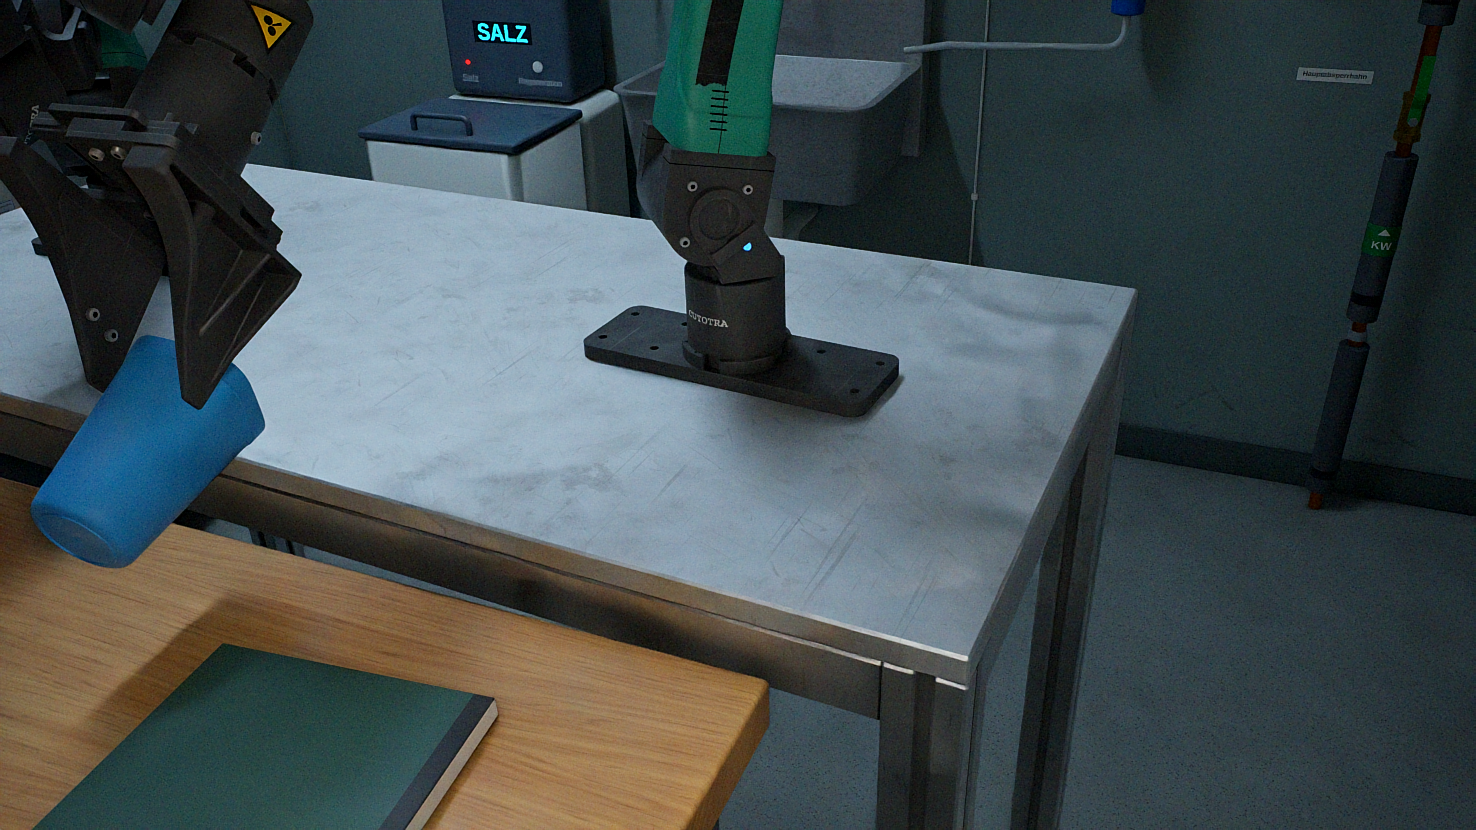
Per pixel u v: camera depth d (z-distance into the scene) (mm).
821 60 2167
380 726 522
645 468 653
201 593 629
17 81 700
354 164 2788
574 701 548
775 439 676
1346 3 1848
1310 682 1771
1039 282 861
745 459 658
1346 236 2005
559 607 615
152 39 2441
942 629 526
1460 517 2129
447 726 521
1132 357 2253
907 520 601
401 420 710
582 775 508
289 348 803
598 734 529
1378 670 1789
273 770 501
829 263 906
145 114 536
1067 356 756
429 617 606
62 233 543
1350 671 1789
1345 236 2005
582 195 2304
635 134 2039
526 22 2228
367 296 878
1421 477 2135
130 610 618
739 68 647
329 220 1028
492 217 1021
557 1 2186
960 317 813
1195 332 2183
